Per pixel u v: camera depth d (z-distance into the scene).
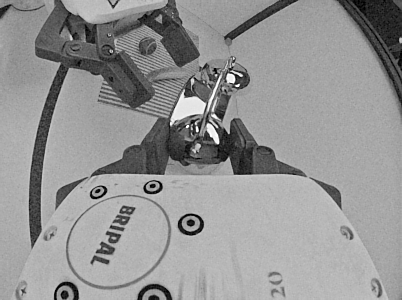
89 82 0.359
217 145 0.106
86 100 0.350
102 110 0.379
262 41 0.756
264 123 0.704
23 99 0.228
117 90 0.104
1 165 0.176
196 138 0.103
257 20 0.774
